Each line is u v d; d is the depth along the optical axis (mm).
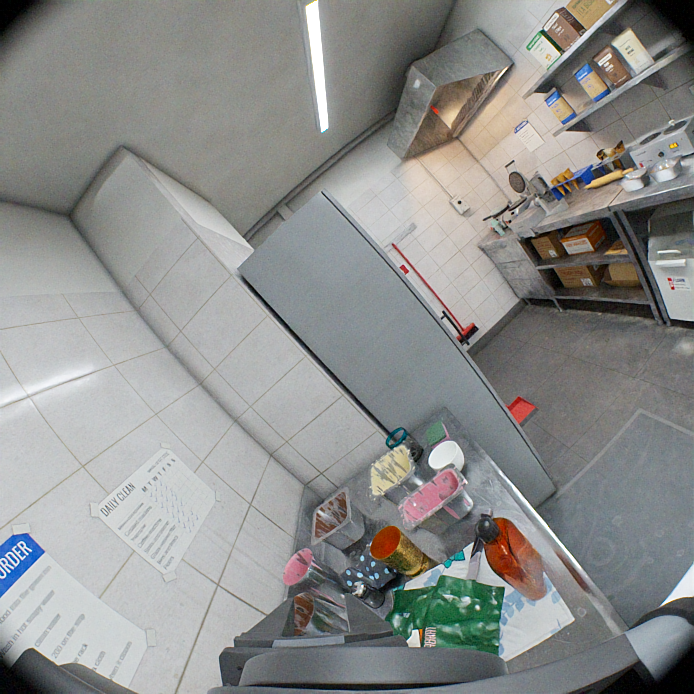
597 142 1346
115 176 900
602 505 925
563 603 285
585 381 1541
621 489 901
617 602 576
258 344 1027
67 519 354
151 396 782
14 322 479
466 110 2079
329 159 2616
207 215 1367
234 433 1010
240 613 484
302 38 1002
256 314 1007
